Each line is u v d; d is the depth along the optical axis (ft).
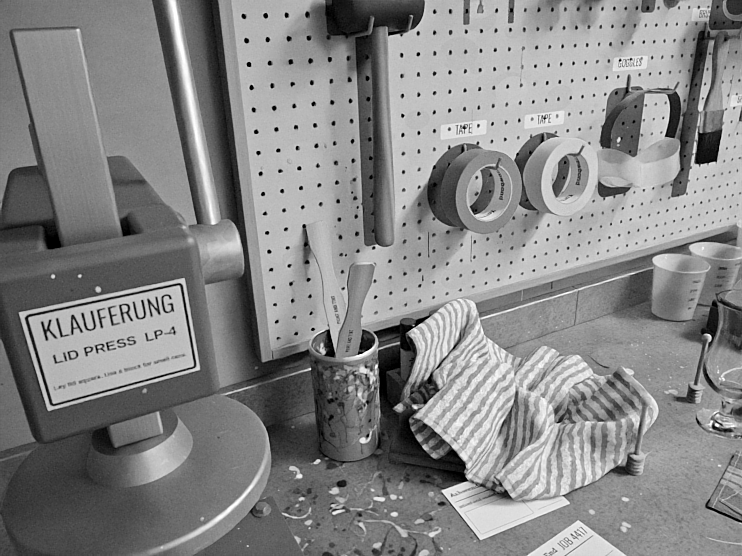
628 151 3.343
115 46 2.066
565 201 2.981
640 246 3.674
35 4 1.918
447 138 2.741
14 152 2.026
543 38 2.812
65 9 1.961
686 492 2.309
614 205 3.436
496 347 3.209
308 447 2.655
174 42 1.181
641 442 2.372
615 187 3.390
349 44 2.374
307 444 2.674
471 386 2.463
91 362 0.892
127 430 1.066
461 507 2.279
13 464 2.295
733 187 3.941
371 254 2.753
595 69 3.029
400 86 2.542
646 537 2.114
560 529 2.165
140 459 1.056
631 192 3.469
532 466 2.317
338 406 2.439
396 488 2.395
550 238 3.275
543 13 2.765
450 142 2.756
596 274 3.693
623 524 2.170
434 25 2.523
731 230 4.074
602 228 3.451
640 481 2.376
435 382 2.636
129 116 2.160
